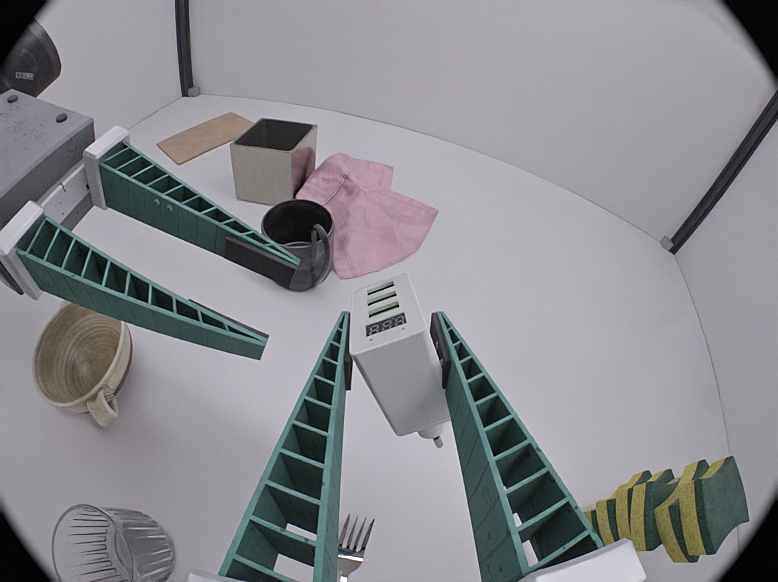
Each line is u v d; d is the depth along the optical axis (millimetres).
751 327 348
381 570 214
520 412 335
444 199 554
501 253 493
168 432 253
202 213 114
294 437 78
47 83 103
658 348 434
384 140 658
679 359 427
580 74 483
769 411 253
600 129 554
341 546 223
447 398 111
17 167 60
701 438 326
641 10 317
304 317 366
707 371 422
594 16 375
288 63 642
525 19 439
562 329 420
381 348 104
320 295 388
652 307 498
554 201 642
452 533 244
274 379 315
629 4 321
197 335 100
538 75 523
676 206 590
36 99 74
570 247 547
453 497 268
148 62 537
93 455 208
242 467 253
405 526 245
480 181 620
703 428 339
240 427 276
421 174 592
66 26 270
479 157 691
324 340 353
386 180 555
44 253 75
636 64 408
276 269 128
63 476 179
